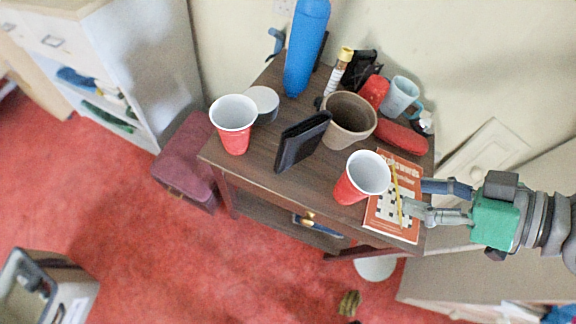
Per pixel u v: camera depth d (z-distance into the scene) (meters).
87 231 0.836
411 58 0.496
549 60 0.290
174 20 0.573
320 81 0.565
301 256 0.961
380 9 0.427
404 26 0.435
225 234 0.957
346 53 0.363
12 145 0.920
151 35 0.524
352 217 0.412
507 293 0.409
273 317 0.826
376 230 0.400
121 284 0.773
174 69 0.707
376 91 0.438
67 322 0.539
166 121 0.813
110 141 1.060
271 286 0.886
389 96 0.498
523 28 0.282
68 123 1.063
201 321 0.774
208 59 0.809
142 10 0.443
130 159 1.036
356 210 0.420
